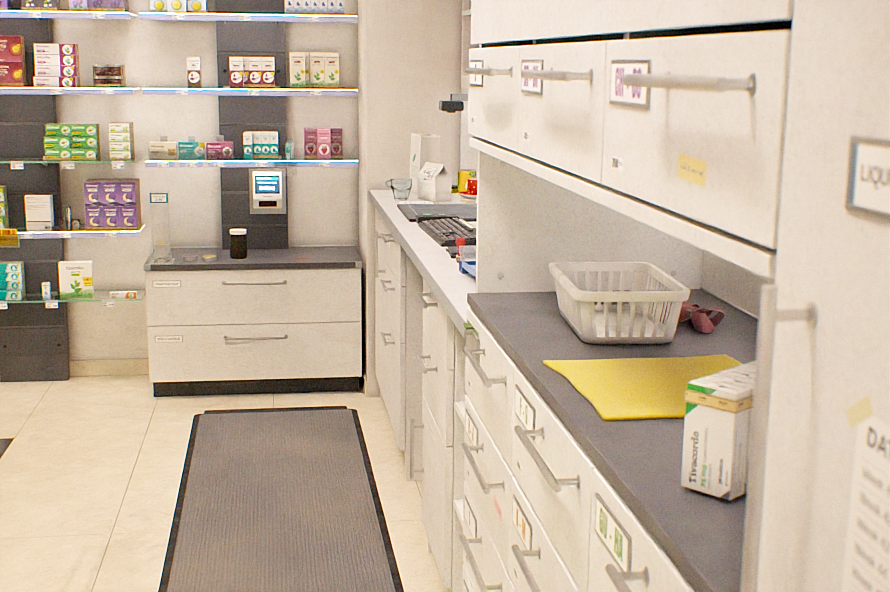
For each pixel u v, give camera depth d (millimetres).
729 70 978
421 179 4536
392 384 4293
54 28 5080
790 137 869
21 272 5099
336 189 5391
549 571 1683
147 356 5425
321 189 5382
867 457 763
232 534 3597
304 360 5071
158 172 5264
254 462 4242
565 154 1537
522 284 2388
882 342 742
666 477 1327
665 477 1326
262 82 5097
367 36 4784
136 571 3346
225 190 5243
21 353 5262
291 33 5223
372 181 4906
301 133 5318
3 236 4977
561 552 1609
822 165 819
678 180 1107
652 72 1177
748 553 866
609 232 2391
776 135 888
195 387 5089
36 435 4541
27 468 4176
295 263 4973
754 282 2170
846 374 790
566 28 1528
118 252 5311
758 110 920
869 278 757
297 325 5036
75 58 4947
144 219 5297
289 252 5242
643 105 1198
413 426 3359
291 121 5301
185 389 5085
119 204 5055
